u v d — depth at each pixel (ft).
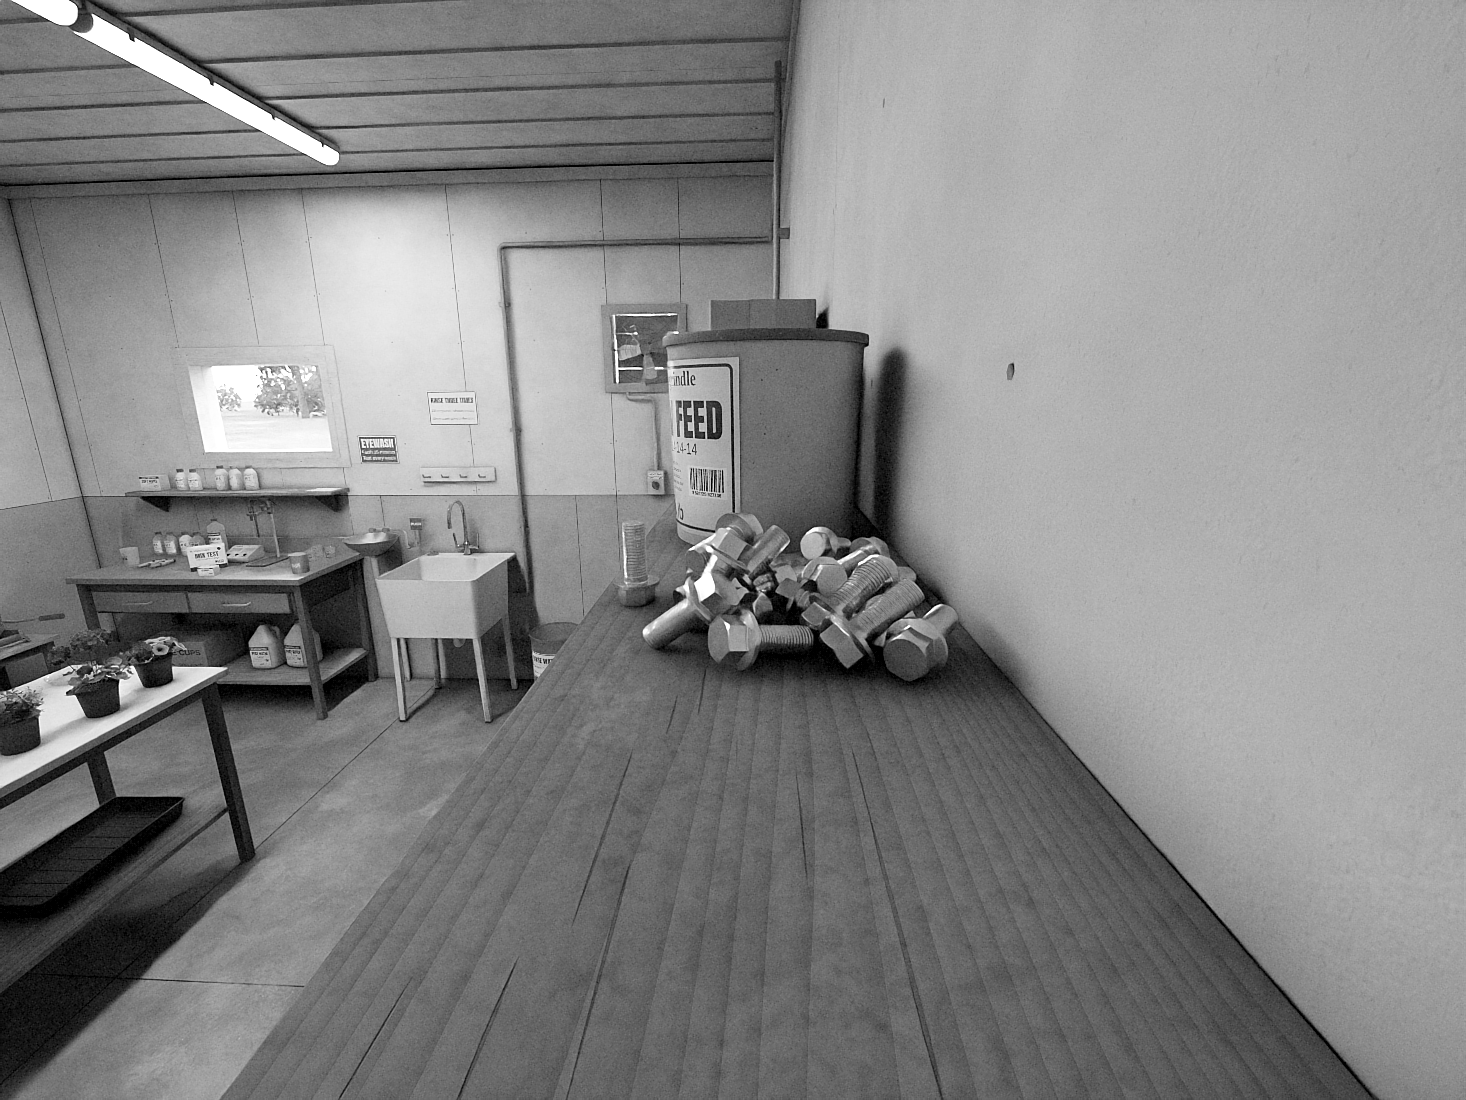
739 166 11.010
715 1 6.480
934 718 0.916
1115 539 0.741
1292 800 0.493
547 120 9.247
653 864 0.638
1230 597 0.559
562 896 0.598
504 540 12.902
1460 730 0.373
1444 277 0.382
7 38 6.892
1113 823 0.690
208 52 7.287
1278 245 0.507
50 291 12.077
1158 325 0.661
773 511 1.818
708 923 0.566
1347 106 0.445
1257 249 0.528
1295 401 0.491
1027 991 0.498
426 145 10.168
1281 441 0.504
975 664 1.095
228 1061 5.807
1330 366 0.461
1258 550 0.528
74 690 6.433
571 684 1.034
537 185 11.264
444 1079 0.437
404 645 13.427
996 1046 0.456
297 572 11.509
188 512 13.053
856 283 2.662
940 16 1.442
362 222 11.538
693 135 9.905
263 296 11.933
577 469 12.481
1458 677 0.375
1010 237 1.047
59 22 6.082
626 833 0.683
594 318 11.775
